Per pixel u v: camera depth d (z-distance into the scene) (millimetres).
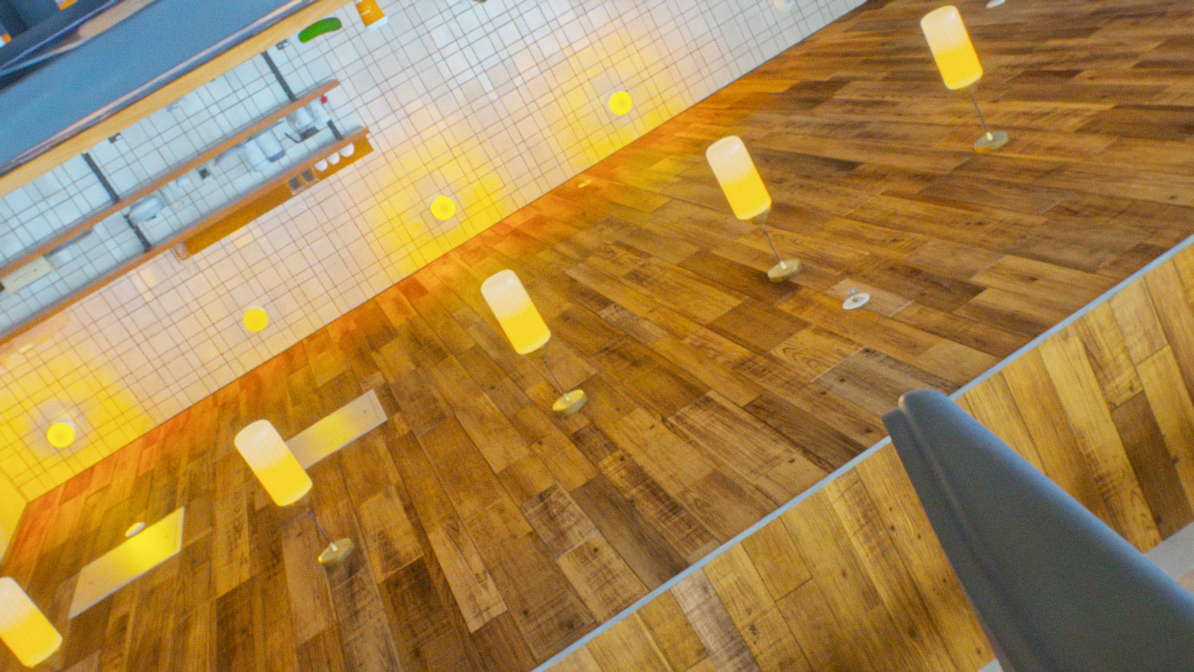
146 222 6480
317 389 5777
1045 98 4403
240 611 3908
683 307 4341
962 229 3757
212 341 6713
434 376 5074
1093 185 3562
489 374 4748
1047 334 2962
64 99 1045
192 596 4228
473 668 2910
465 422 4400
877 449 2896
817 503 2886
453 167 6878
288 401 5855
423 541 3690
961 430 53
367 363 5752
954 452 51
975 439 51
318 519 4277
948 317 3292
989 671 3113
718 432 3367
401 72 6684
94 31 1546
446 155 6852
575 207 6433
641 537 3061
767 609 2913
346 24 6548
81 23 1354
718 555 2843
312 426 5279
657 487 3249
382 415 4935
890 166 4580
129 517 5442
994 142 4194
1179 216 3156
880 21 6742
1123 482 3133
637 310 4558
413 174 6823
